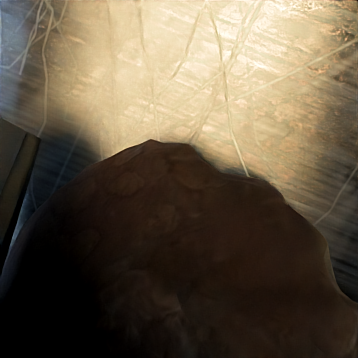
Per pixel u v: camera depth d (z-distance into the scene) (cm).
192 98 12.8
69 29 12.8
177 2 12.7
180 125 12.8
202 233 10.1
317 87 12.6
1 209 8.5
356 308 9.4
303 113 12.7
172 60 12.8
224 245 10.0
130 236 10.4
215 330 9.4
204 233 10.1
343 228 12.8
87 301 10.1
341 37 12.5
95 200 11.1
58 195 11.6
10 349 10.6
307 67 12.6
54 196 11.6
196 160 10.9
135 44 12.8
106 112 12.9
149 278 9.8
